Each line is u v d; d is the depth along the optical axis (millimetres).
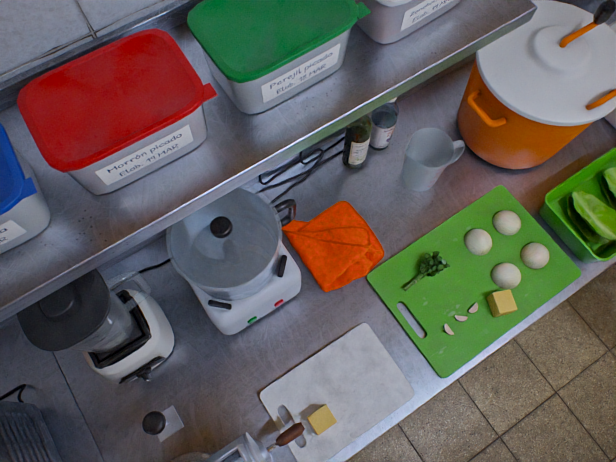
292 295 1163
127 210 654
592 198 1292
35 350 1174
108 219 649
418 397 1143
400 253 1253
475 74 1193
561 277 1234
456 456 1923
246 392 1144
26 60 682
